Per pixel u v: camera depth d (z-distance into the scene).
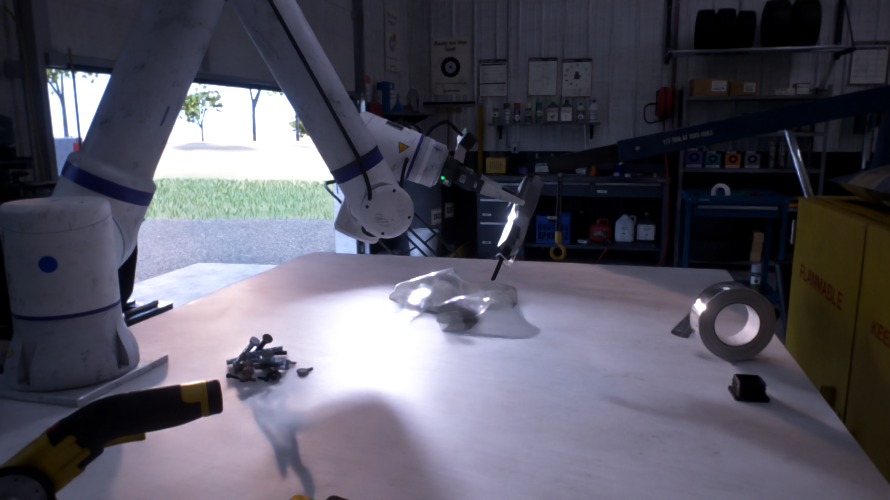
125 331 1.094
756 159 5.849
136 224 1.213
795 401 0.970
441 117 6.894
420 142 1.315
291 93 1.114
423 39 6.792
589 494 0.730
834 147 5.998
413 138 1.315
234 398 0.999
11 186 1.942
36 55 2.307
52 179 2.392
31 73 2.322
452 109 6.791
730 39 5.665
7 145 2.170
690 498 0.720
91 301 1.022
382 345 1.239
